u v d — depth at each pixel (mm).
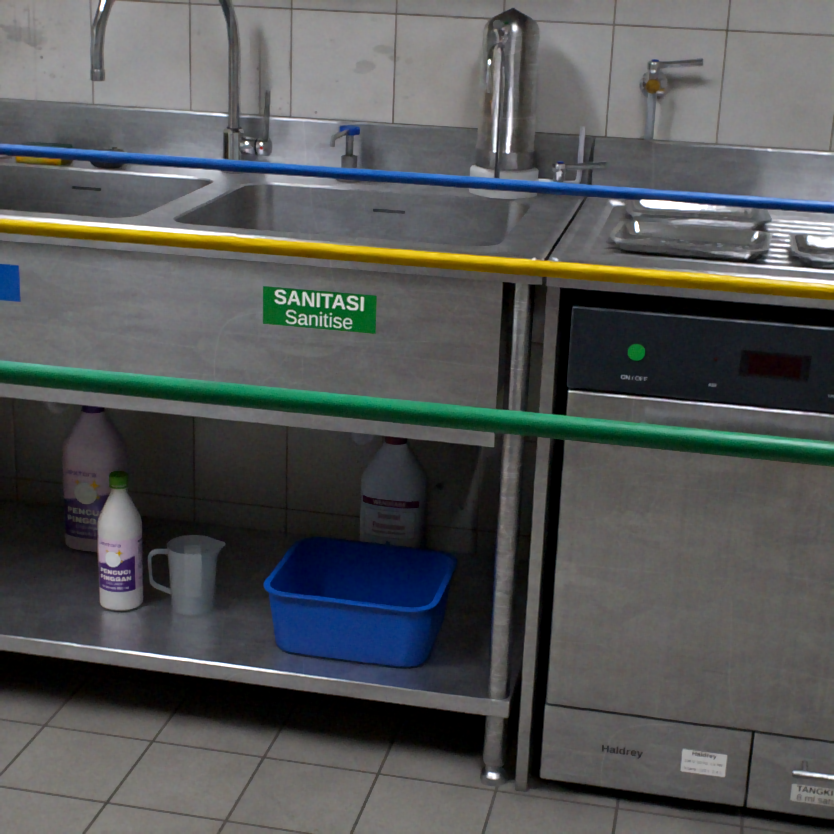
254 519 3164
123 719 2692
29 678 2823
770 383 2218
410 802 2471
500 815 2445
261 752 2603
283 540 3084
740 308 2270
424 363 2322
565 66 2764
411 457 2820
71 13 2924
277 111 2898
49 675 2837
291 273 2323
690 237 2417
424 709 2767
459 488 3050
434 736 2676
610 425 366
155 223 2369
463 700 2488
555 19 2743
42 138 2993
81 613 2728
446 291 2281
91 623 2691
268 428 3097
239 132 2839
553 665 2428
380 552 2770
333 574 2797
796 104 2701
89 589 2826
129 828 2371
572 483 2330
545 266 541
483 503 3049
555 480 2476
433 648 2647
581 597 2383
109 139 2965
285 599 2562
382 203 2746
